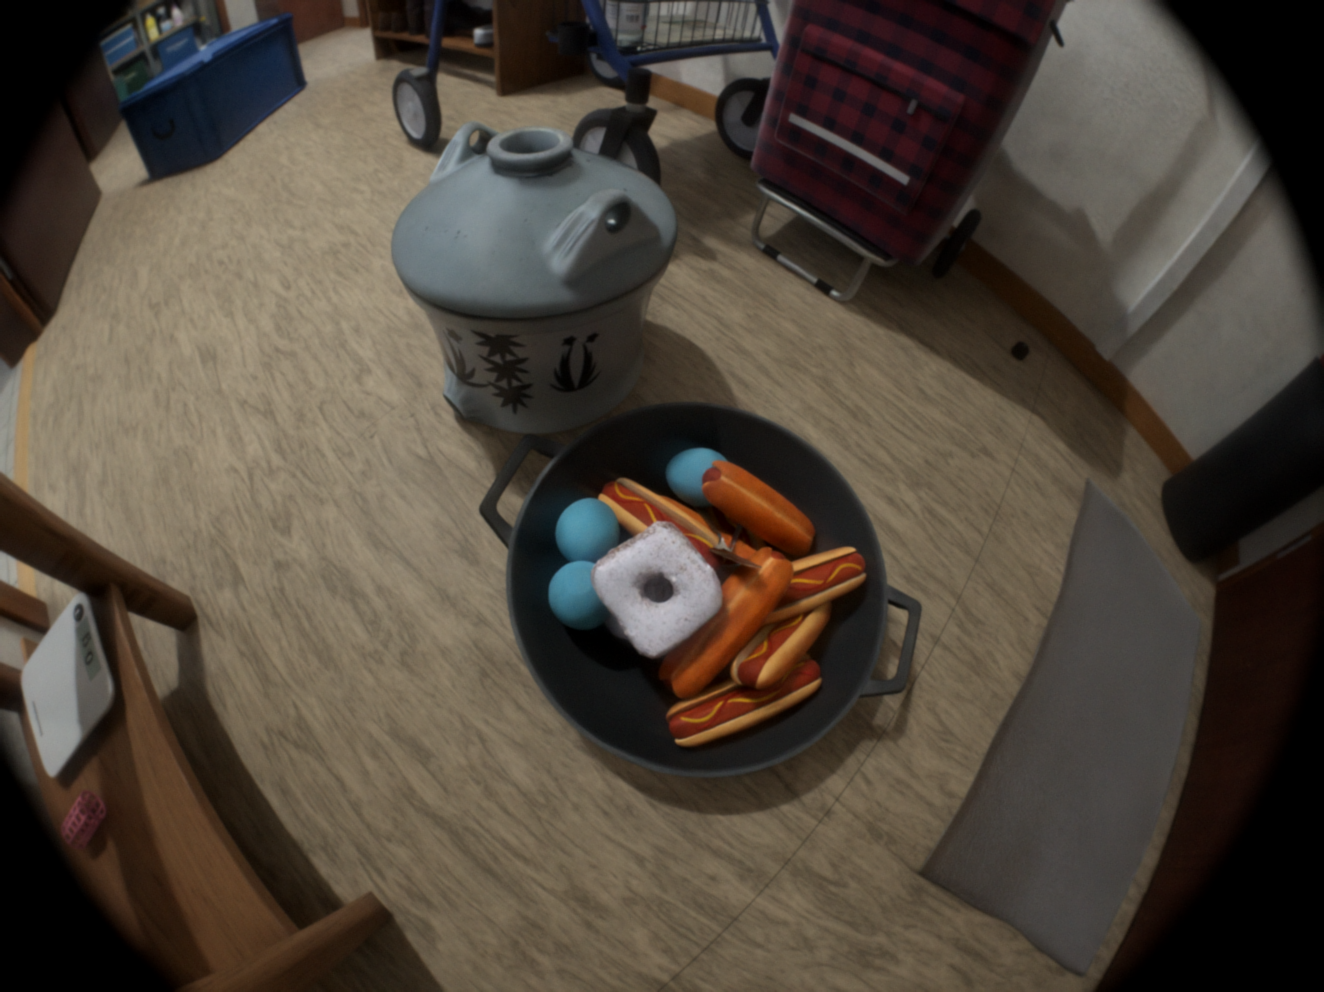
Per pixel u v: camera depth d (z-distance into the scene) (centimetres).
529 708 43.9
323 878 31.8
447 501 53.0
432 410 58.3
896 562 55.0
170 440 51.6
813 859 38.5
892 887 36.7
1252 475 42.9
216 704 37.9
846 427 63.6
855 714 46.1
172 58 187.2
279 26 90.6
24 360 53.4
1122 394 74.2
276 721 38.8
